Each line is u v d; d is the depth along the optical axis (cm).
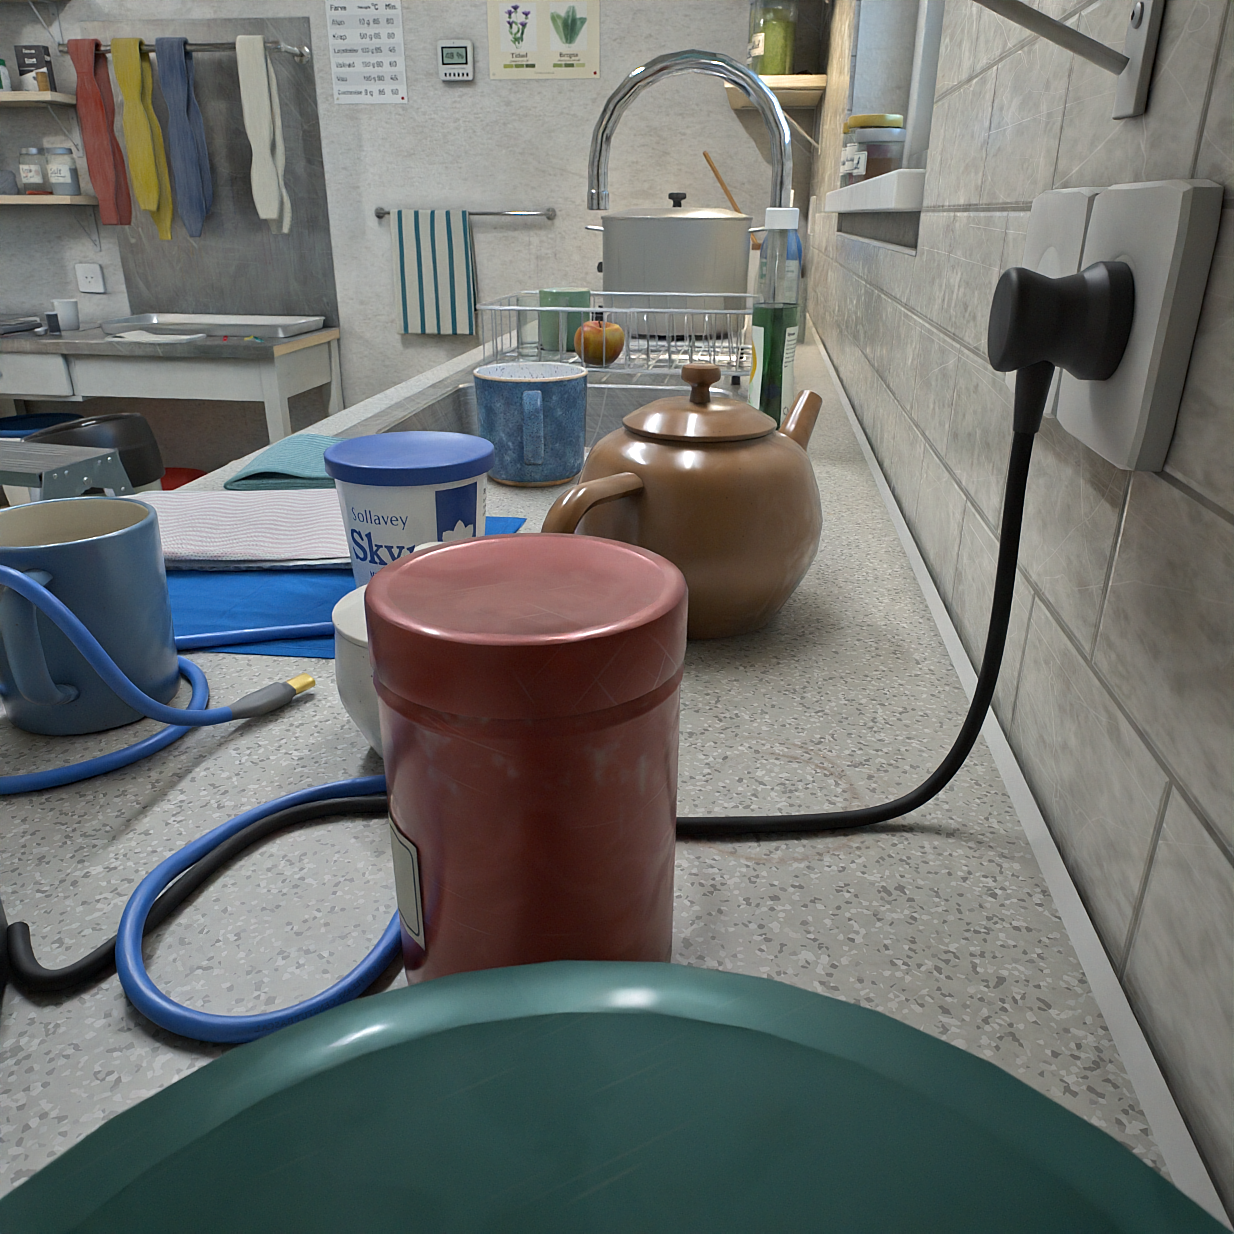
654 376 146.0
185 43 255.6
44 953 31.4
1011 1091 16.0
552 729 23.9
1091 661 34.3
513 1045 16.9
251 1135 15.3
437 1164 14.8
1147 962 28.4
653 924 28.3
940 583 61.0
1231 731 24.4
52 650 42.4
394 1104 15.8
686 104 258.9
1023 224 46.4
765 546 50.5
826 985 30.3
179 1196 14.3
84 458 182.8
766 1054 16.8
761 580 51.3
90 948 31.6
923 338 72.1
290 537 68.4
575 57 258.1
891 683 49.8
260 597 60.1
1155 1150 25.0
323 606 58.8
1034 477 42.3
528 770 24.2
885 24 148.7
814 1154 15.0
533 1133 15.3
